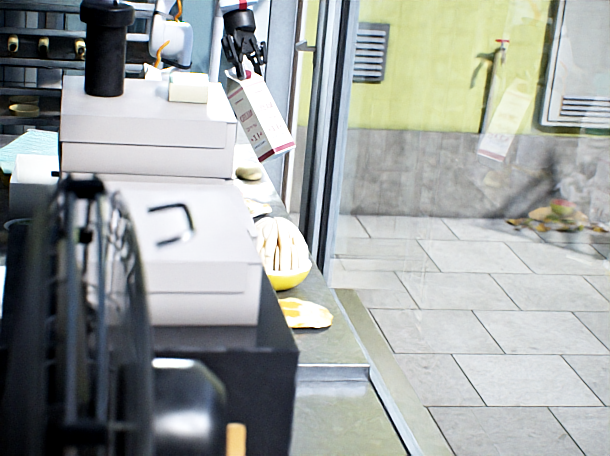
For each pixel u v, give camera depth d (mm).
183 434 1196
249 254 1653
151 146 2338
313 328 2298
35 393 1031
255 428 1624
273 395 1614
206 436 1201
